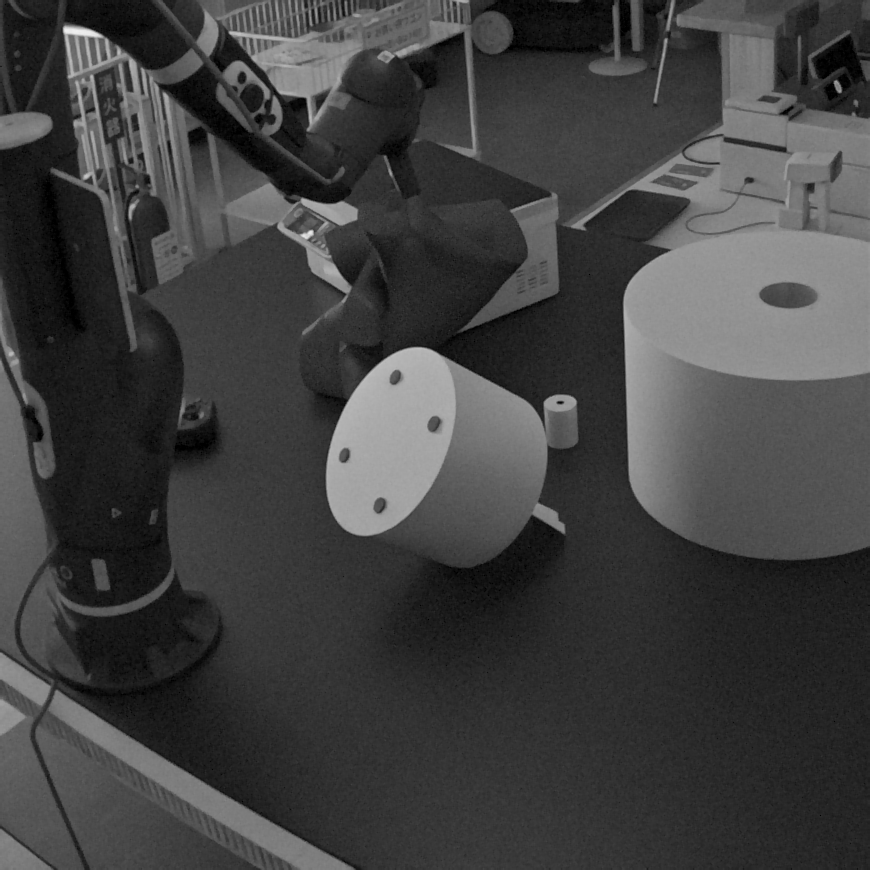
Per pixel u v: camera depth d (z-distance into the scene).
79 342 1.311
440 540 1.495
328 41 4.396
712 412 1.522
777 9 3.147
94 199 1.192
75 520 1.361
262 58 4.305
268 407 1.948
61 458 1.336
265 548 1.645
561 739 1.335
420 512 1.451
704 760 1.296
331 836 1.224
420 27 4.257
